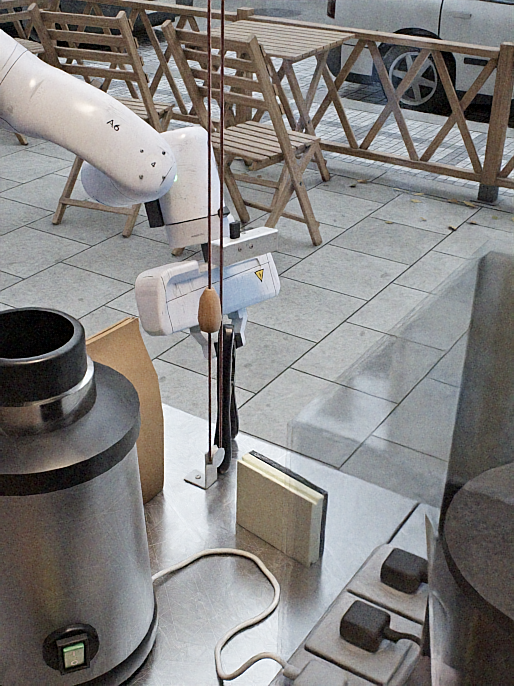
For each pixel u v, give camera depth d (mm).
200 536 1048
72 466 719
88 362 781
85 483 741
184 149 1045
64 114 939
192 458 1178
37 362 713
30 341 801
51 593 769
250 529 1055
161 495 1111
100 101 950
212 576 992
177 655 896
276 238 1069
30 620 778
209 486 1129
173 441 1210
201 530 1057
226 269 1109
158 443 1077
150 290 1039
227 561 1013
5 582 762
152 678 871
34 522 736
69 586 773
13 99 946
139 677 871
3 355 796
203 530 1057
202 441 1211
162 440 1085
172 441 1210
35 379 717
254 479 1017
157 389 1054
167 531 1054
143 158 968
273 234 1064
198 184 1055
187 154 1047
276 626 932
